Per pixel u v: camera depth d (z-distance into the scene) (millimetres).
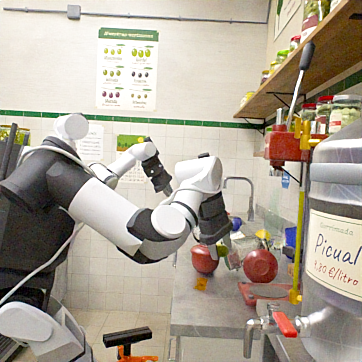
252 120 2861
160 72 2839
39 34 2822
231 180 2887
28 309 866
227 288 1059
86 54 2831
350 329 482
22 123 2860
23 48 2828
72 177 692
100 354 2265
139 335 2075
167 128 2863
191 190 824
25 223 817
